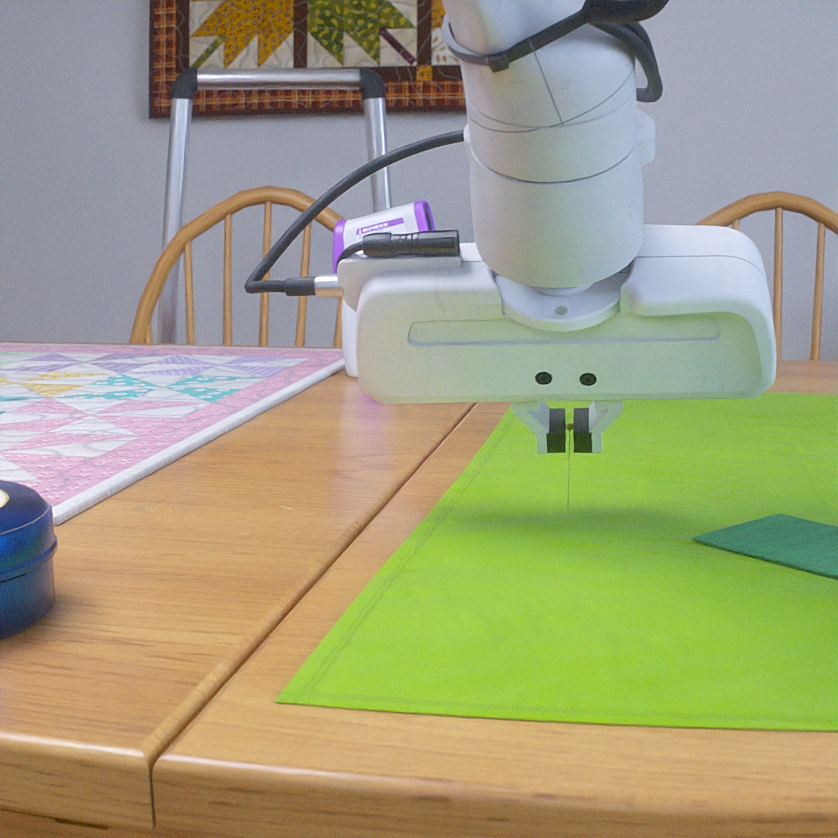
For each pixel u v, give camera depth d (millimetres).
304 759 359
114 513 644
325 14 2399
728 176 2360
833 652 440
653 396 595
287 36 2415
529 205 503
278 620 492
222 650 448
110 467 735
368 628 472
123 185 2574
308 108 2436
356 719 389
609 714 390
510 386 598
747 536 592
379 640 459
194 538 599
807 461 775
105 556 565
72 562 555
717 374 581
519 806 340
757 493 690
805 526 609
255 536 604
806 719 382
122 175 2571
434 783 346
